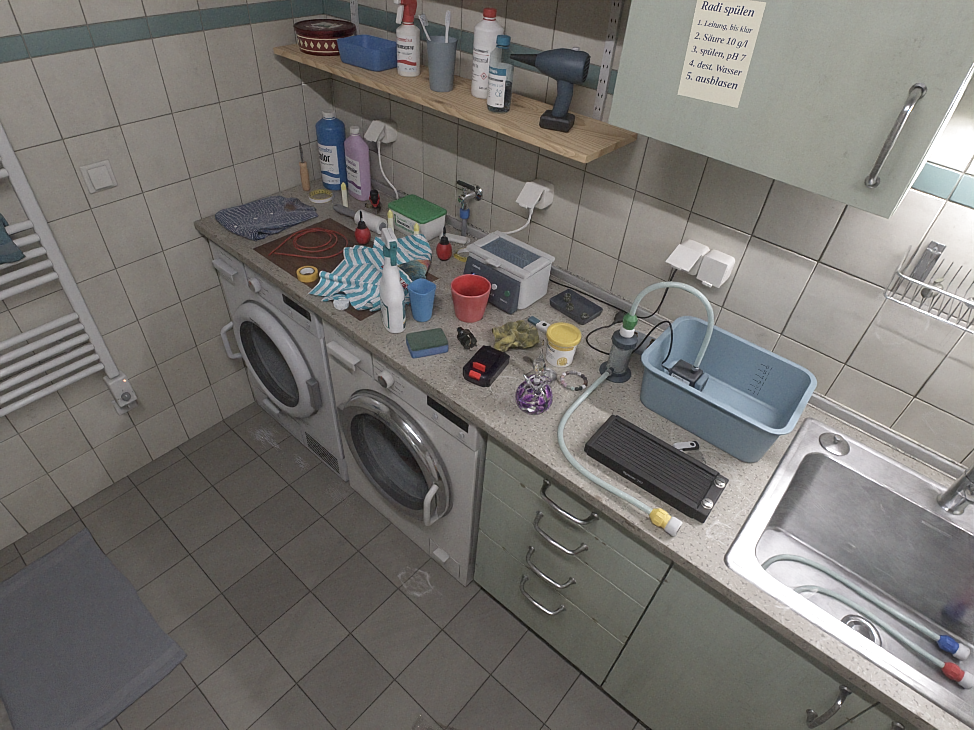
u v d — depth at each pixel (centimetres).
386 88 147.3
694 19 85.8
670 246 142.1
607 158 141.8
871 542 125.6
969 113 91.8
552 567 142.2
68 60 137.3
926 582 120.9
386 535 200.2
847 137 80.1
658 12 88.8
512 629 178.1
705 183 128.4
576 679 168.0
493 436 125.3
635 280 154.1
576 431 124.6
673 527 104.2
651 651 130.8
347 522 203.1
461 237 180.1
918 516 115.8
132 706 153.6
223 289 205.3
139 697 155.1
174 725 151.1
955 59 68.0
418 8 157.3
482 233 182.4
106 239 165.5
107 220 163.2
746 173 121.3
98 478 201.6
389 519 202.1
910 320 113.4
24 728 145.9
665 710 139.8
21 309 156.3
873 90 75.3
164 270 184.3
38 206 141.0
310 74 190.5
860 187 82.1
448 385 132.8
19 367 155.4
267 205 190.6
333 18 181.4
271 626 173.5
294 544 195.1
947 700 85.6
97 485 202.7
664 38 90.2
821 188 85.7
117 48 144.2
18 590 174.3
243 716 154.3
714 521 109.1
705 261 132.6
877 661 89.7
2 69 128.0
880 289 114.5
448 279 166.3
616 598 129.7
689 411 122.6
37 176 144.2
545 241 168.5
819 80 79.0
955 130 94.1
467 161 173.5
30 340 162.0
